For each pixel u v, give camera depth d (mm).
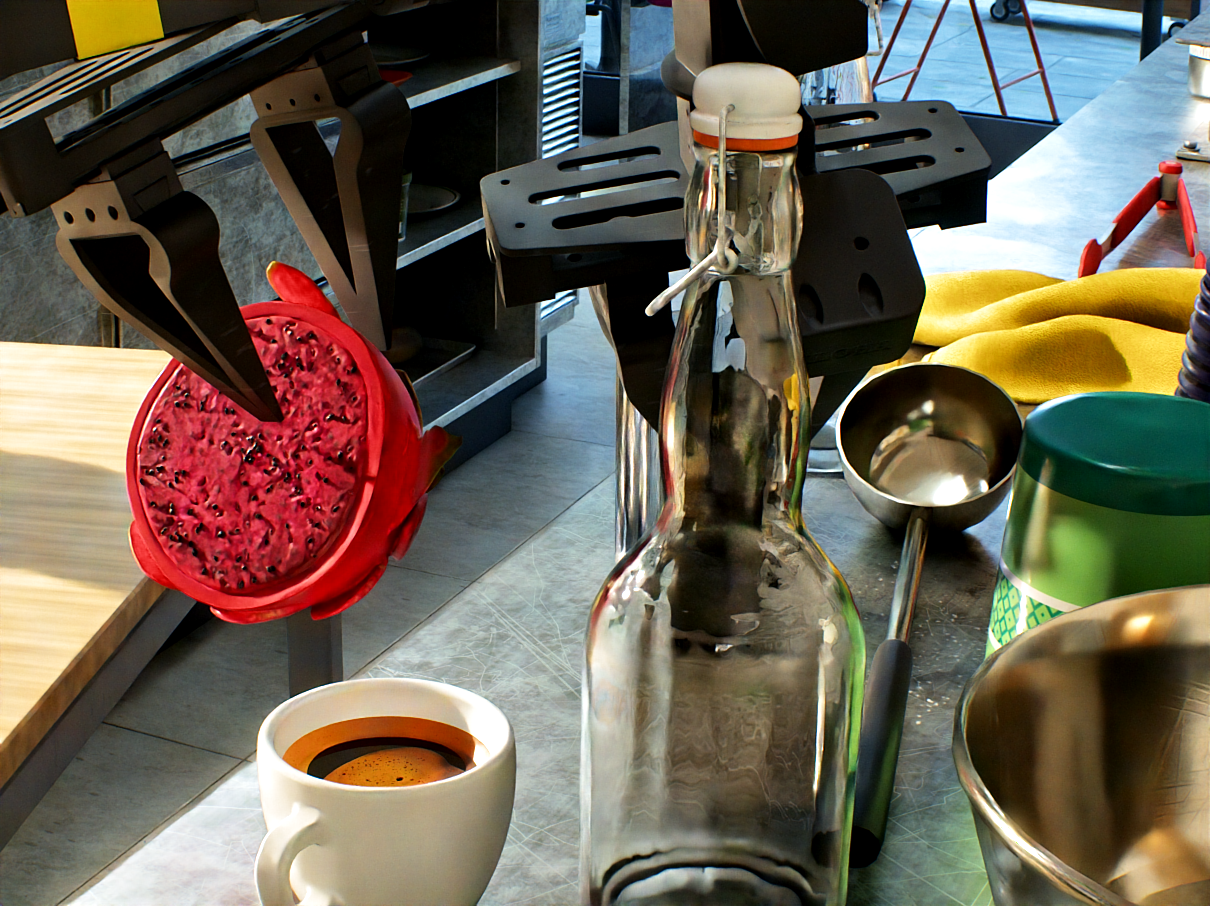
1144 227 1331
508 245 630
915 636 757
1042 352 1014
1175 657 574
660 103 5648
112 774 2517
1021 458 633
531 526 3273
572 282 647
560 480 3456
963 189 654
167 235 575
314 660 1242
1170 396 660
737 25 607
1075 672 559
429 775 568
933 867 609
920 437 883
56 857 2332
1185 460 606
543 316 3721
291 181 651
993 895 487
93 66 596
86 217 591
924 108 671
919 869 608
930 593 793
